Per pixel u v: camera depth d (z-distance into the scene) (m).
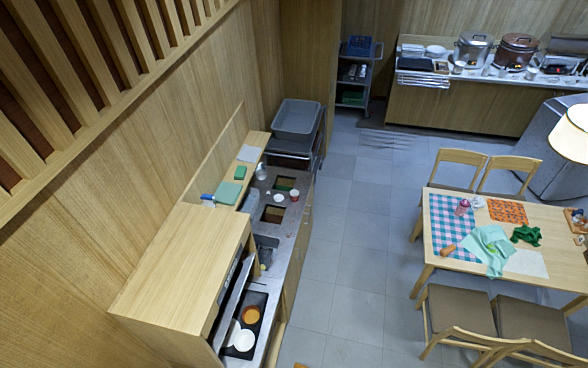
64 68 0.875
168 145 1.524
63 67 0.872
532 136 3.425
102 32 0.998
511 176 3.748
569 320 2.626
